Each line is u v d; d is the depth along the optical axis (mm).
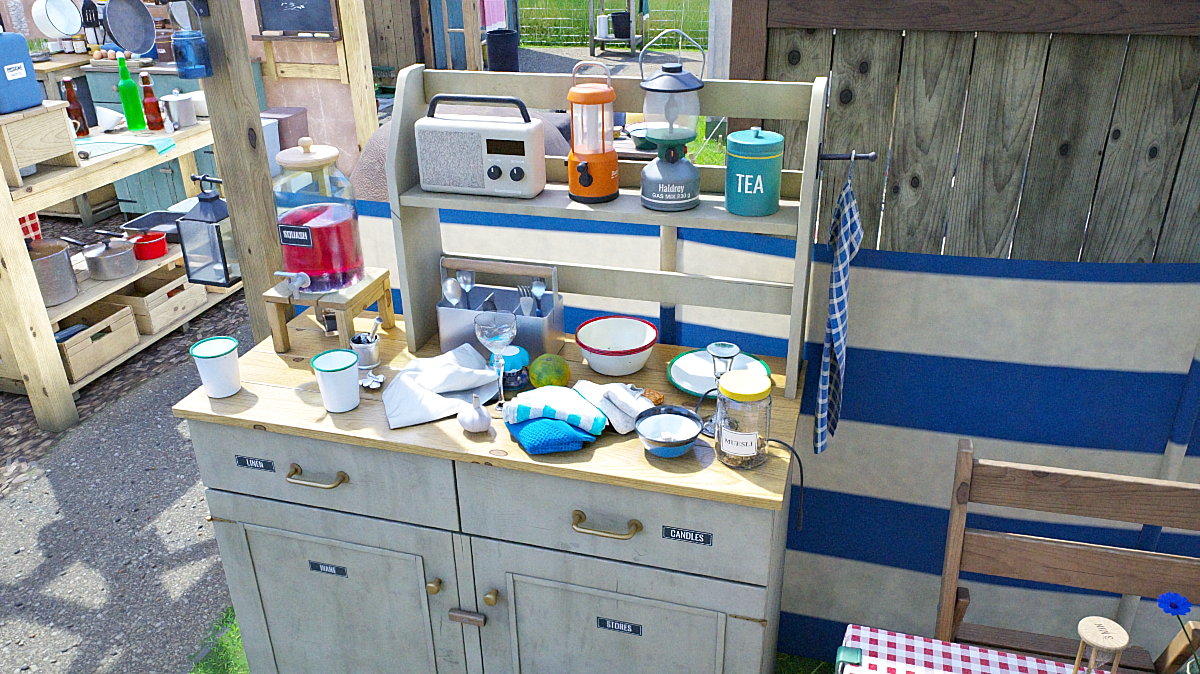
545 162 1831
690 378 1796
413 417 1664
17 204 3144
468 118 1745
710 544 1537
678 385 1734
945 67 1730
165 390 3568
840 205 1628
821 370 1723
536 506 1610
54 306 3439
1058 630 2003
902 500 1961
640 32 10486
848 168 1860
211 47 1851
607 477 1522
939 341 1789
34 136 3188
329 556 1817
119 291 4153
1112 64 1650
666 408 1620
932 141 1792
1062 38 1655
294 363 1896
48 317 3346
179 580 2587
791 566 2120
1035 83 1698
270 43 5122
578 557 1633
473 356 1785
